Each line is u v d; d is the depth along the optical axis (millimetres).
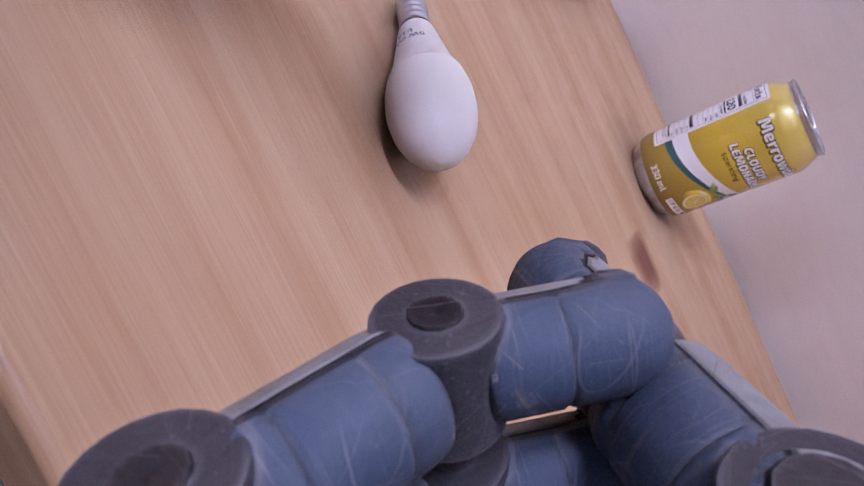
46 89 155
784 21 574
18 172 144
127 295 154
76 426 136
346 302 210
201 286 171
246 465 60
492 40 367
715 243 618
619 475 84
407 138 238
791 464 66
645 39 632
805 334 645
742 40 594
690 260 534
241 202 190
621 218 438
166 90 182
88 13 171
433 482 86
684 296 490
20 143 146
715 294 560
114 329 149
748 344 592
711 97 620
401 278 236
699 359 83
